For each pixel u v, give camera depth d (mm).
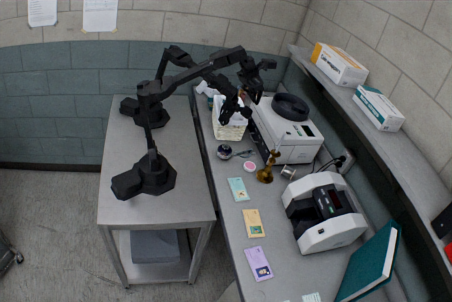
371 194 1055
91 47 1367
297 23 1578
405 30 823
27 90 1393
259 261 902
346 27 1184
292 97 1438
